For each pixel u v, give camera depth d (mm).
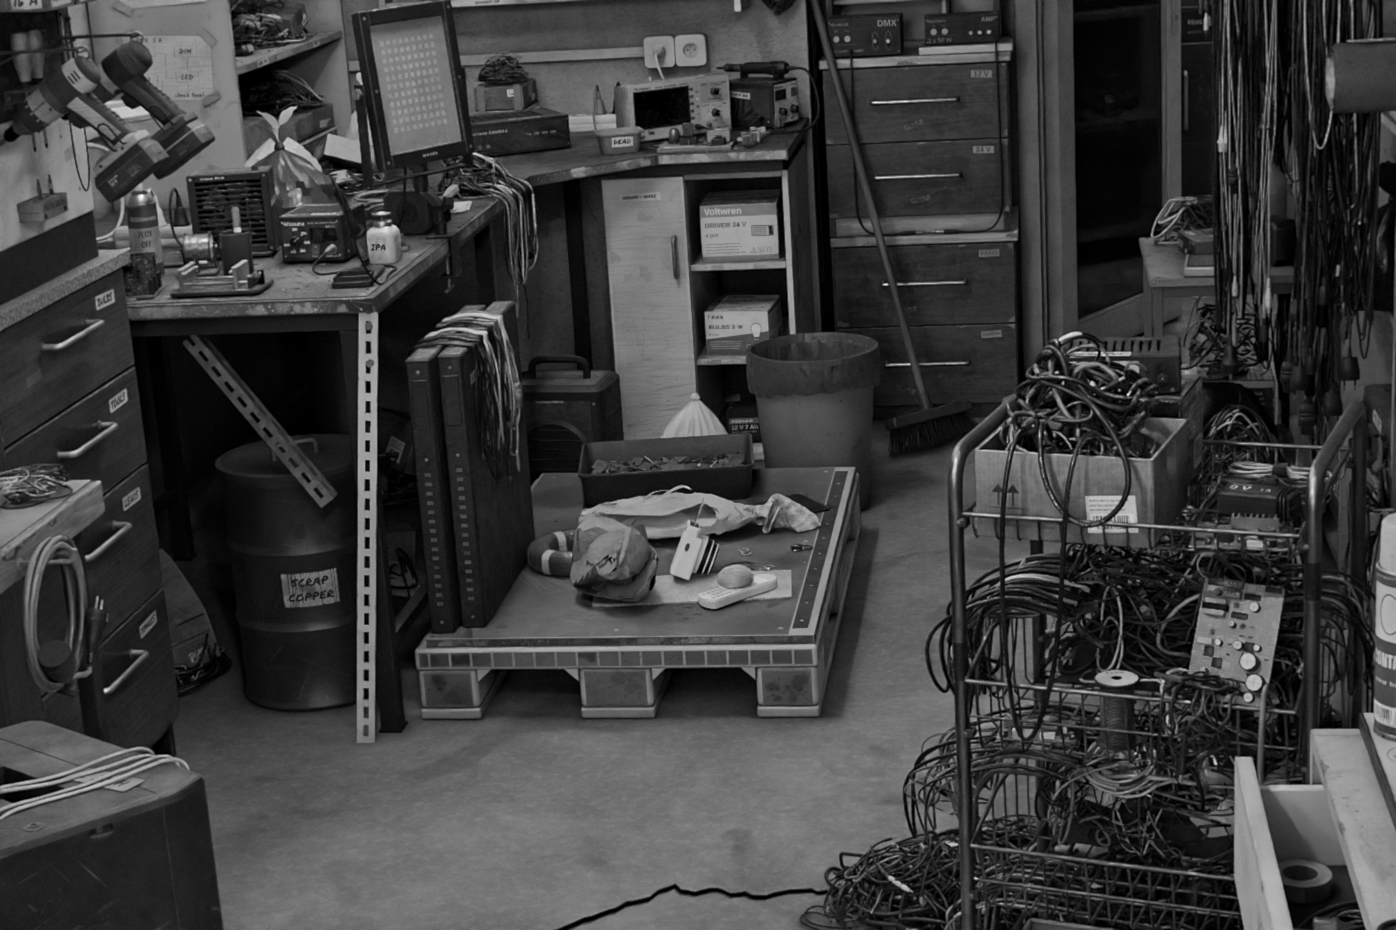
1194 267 5073
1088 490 2722
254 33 5977
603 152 5914
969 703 3048
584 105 6456
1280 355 5550
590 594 4707
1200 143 8383
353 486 4642
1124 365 2796
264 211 4726
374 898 3862
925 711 4503
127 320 4273
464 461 4527
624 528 4716
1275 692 2738
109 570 4165
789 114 6217
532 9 6400
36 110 3690
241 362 6364
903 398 6587
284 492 4575
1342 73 3560
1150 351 2929
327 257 4636
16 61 3795
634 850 3979
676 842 4000
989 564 5336
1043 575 3027
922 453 6272
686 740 4436
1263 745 2668
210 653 4891
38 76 3855
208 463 5911
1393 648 2271
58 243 4017
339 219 4610
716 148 5846
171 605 4858
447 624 4596
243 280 4404
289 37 5947
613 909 3775
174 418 5660
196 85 5380
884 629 4961
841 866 3856
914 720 4462
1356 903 2229
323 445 4786
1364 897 2021
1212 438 4881
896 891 3646
